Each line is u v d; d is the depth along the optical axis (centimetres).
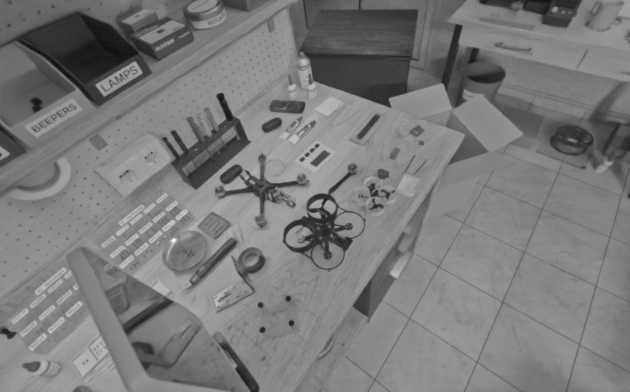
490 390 122.4
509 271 149.0
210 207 83.2
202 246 75.1
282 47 101.1
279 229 76.7
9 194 56.5
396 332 138.5
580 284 142.1
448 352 131.7
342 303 64.4
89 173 70.6
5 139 42.3
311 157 89.7
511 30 141.2
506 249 155.6
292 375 57.6
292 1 69.8
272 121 97.6
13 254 65.6
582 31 133.1
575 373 122.7
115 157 72.3
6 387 61.8
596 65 133.3
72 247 75.0
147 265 74.7
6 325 69.6
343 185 82.7
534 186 175.6
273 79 104.4
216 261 72.0
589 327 131.5
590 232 156.1
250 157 92.7
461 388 123.8
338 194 81.1
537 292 142.0
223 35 59.8
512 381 123.4
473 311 140.2
